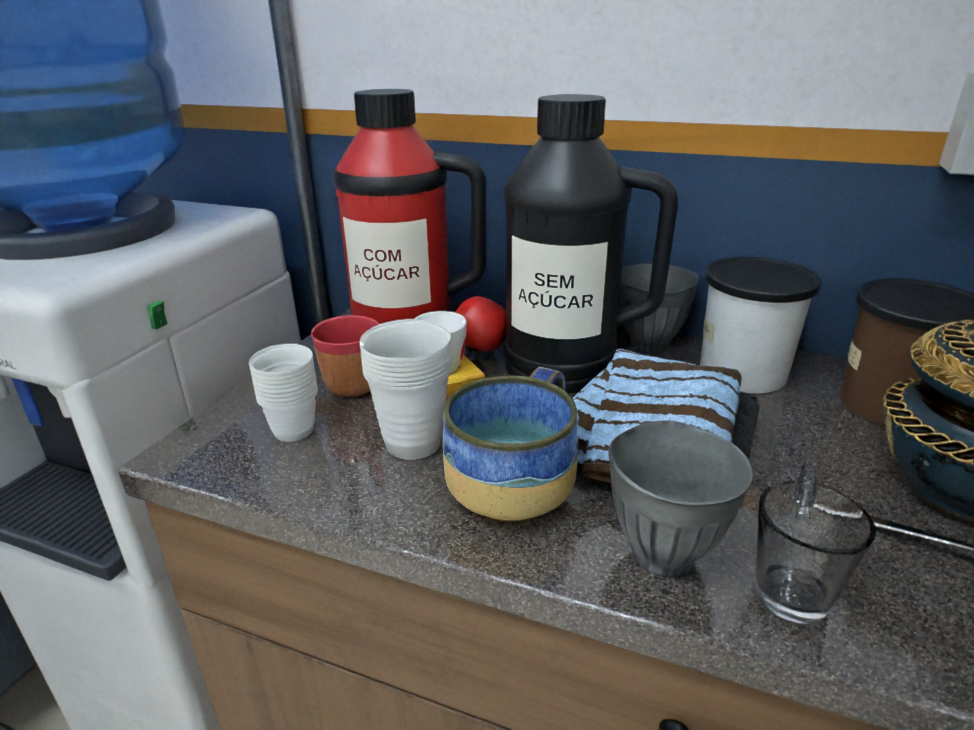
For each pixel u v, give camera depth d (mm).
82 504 786
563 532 464
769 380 620
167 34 832
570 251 565
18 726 1231
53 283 586
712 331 628
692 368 536
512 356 646
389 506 491
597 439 501
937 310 536
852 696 360
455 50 706
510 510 446
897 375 549
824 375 658
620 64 652
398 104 613
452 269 829
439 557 444
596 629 411
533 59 680
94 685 881
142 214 702
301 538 485
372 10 720
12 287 581
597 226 559
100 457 631
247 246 768
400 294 670
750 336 599
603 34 645
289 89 777
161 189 952
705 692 411
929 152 589
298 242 902
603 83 665
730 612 400
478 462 435
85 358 594
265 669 612
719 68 621
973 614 395
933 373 433
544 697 474
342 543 469
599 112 546
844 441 556
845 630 387
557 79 680
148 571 707
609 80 662
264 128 840
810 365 677
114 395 629
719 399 507
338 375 607
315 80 784
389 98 608
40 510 776
